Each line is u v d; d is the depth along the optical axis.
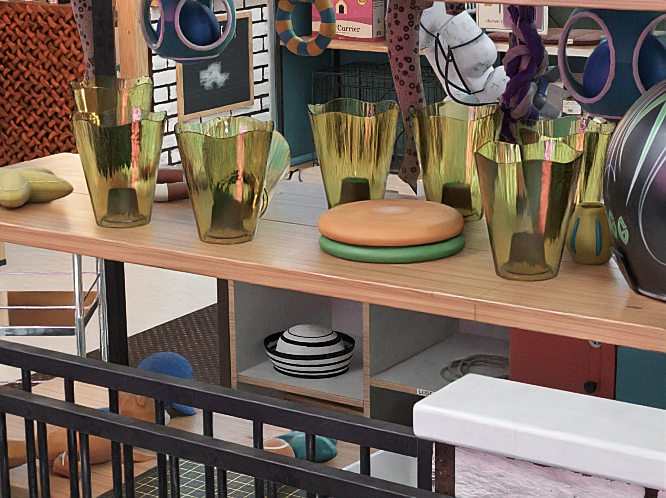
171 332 6.093
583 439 1.575
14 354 2.045
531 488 1.639
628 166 1.748
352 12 8.394
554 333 1.761
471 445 1.648
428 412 1.670
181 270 2.045
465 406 1.666
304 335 4.011
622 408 1.654
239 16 8.269
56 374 2.010
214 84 8.176
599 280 1.876
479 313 1.810
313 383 3.959
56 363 2.005
